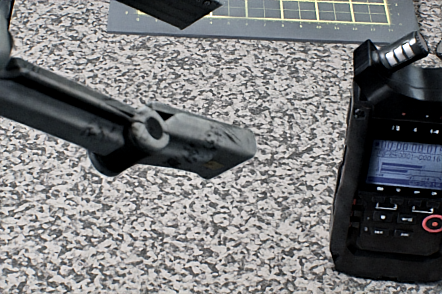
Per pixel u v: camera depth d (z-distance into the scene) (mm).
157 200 677
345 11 835
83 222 660
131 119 400
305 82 773
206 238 656
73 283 624
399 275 633
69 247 644
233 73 776
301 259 648
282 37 806
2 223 656
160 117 411
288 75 777
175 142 421
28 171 690
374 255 626
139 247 647
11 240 646
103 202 673
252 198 683
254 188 690
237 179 695
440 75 569
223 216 670
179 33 802
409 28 823
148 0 467
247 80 771
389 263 628
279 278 636
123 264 637
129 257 641
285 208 678
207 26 811
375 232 610
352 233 619
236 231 662
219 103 750
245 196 684
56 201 672
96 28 806
